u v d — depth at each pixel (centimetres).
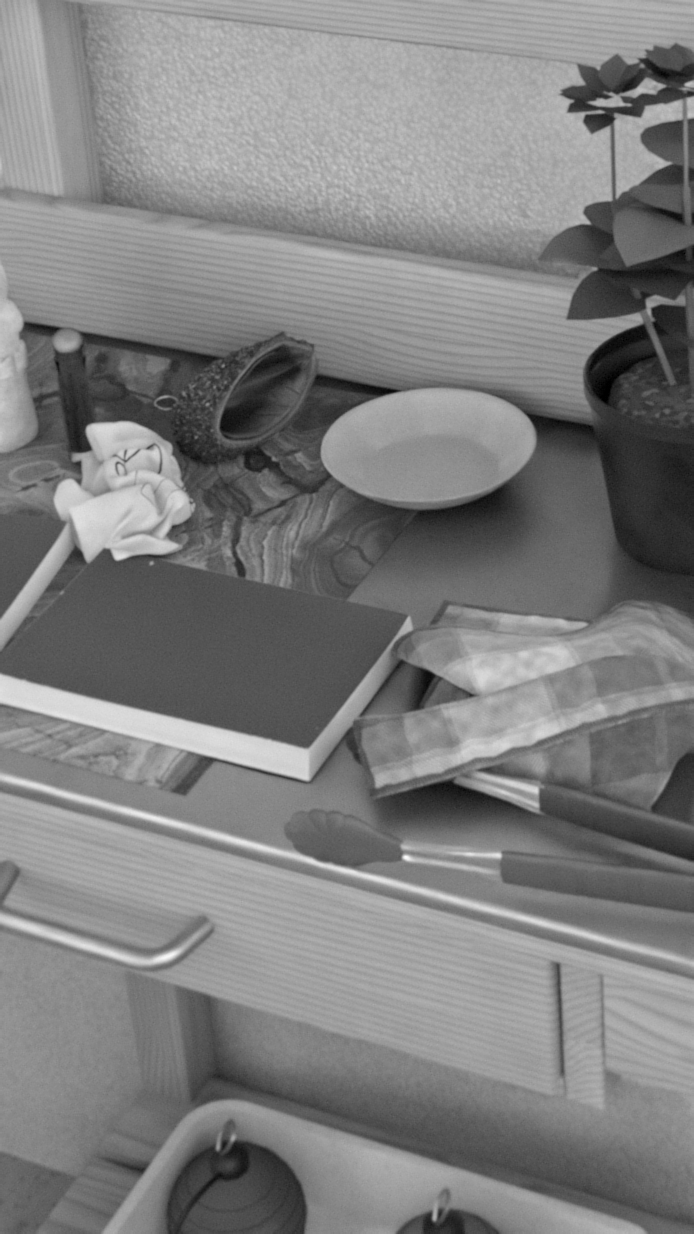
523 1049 114.3
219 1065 194.6
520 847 111.8
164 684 121.2
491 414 141.6
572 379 141.4
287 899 116.4
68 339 139.7
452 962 113.6
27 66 149.9
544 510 135.5
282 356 143.3
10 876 123.0
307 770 116.3
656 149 126.9
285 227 154.3
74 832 120.7
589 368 129.8
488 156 145.6
